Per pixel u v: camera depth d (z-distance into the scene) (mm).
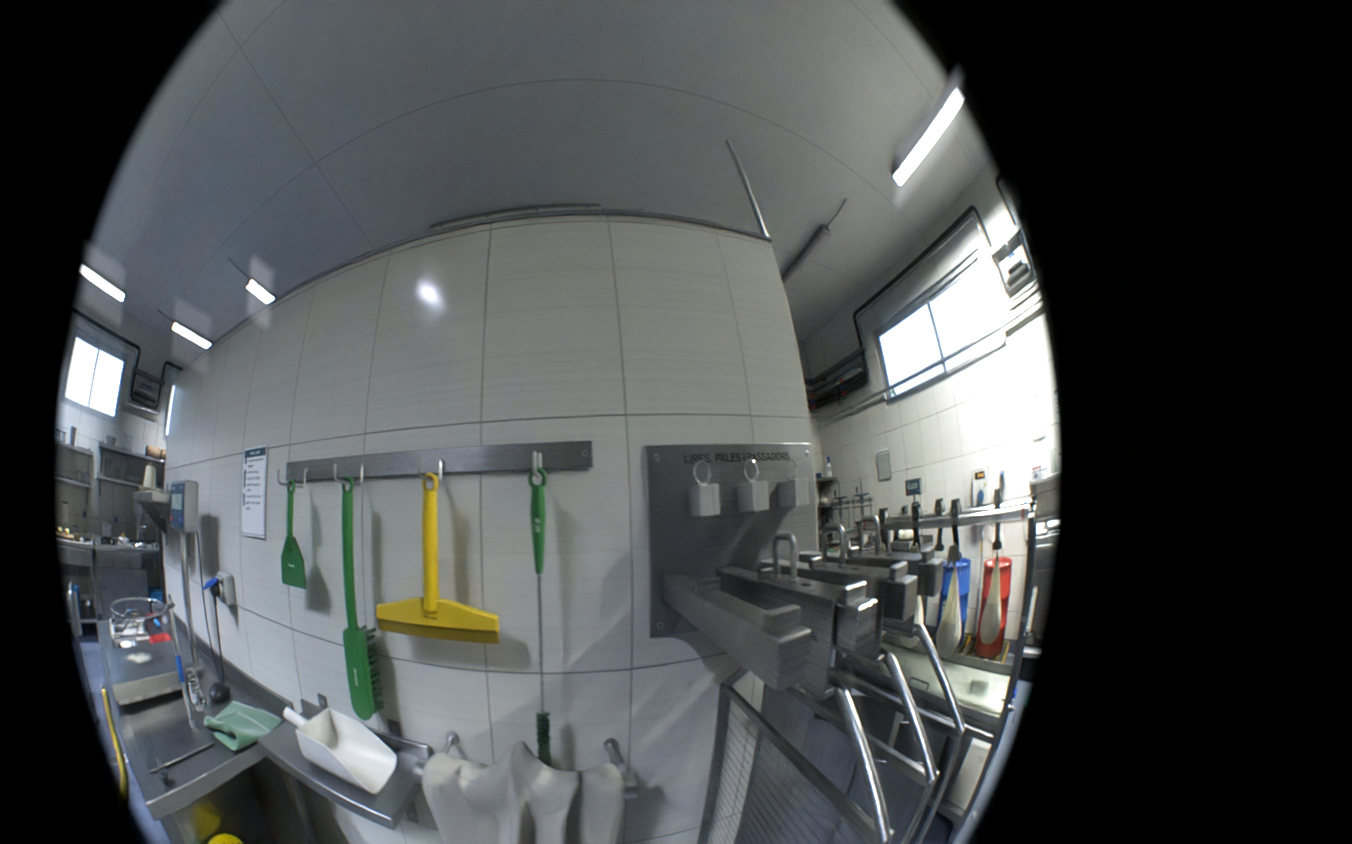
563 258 636
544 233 646
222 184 875
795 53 625
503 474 595
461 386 616
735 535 559
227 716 385
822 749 287
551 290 629
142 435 1358
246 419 649
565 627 562
